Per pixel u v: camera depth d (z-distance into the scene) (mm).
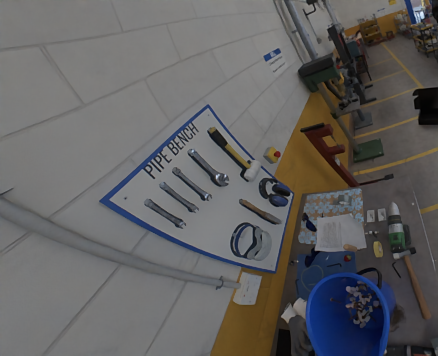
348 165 1913
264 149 778
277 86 1158
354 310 198
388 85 3660
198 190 293
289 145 1017
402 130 2253
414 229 493
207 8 628
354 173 1849
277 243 458
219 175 406
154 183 176
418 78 3415
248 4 1046
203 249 184
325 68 1523
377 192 757
